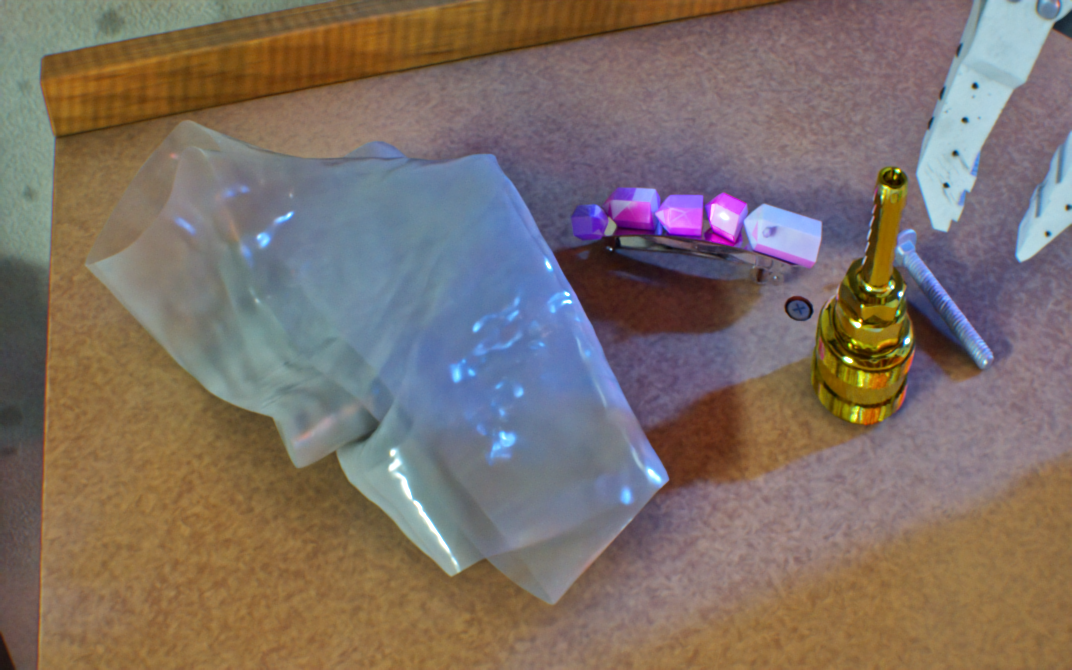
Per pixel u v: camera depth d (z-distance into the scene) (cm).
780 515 42.9
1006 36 35.8
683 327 47.9
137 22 59.5
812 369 45.6
